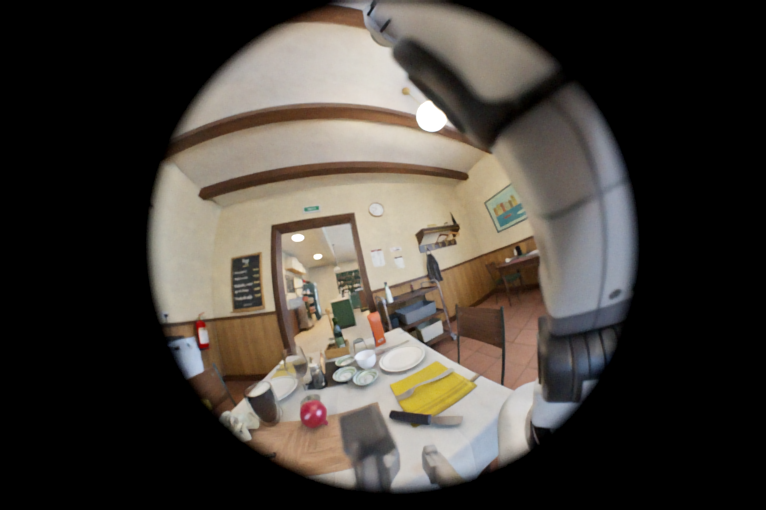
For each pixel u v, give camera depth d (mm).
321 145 1551
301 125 1176
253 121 772
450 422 148
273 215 1885
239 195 1596
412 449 111
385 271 2193
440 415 178
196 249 972
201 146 633
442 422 153
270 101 759
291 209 2022
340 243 5438
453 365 346
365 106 1179
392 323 1613
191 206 876
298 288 5270
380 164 2152
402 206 2730
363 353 512
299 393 292
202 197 1049
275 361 1229
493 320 517
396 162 2290
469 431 118
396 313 1886
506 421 68
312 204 2172
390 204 2657
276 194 2004
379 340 658
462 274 2645
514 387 527
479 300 2558
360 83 950
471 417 147
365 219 2387
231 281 1324
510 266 1784
